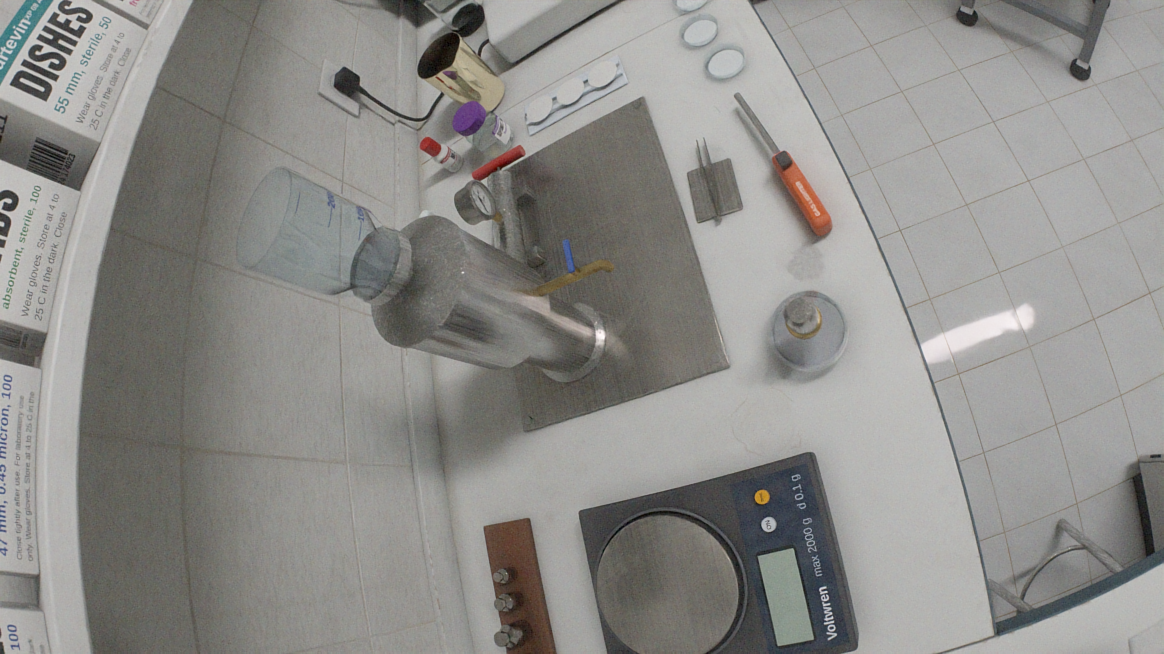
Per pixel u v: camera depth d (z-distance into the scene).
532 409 0.655
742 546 0.460
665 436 0.573
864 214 0.521
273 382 0.528
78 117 0.250
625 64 0.721
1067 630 0.330
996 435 1.076
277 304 0.564
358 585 0.530
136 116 0.269
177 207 0.467
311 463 0.538
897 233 1.299
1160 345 0.882
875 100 1.396
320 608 0.475
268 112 0.621
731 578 0.445
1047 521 0.962
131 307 0.395
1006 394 1.083
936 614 0.401
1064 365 1.020
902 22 1.393
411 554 0.617
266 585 0.432
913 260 1.265
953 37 1.302
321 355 0.603
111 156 0.248
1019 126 1.169
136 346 0.391
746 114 0.589
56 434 0.184
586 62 0.758
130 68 0.298
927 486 0.436
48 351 0.211
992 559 1.010
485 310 0.432
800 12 1.574
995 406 1.092
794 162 0.542
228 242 0.522
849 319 0.507
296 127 0.665
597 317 0.634
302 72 0.700
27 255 0.222
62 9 0.230
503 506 0.650
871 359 0.488
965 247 1.202
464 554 0.662
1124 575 0.322
